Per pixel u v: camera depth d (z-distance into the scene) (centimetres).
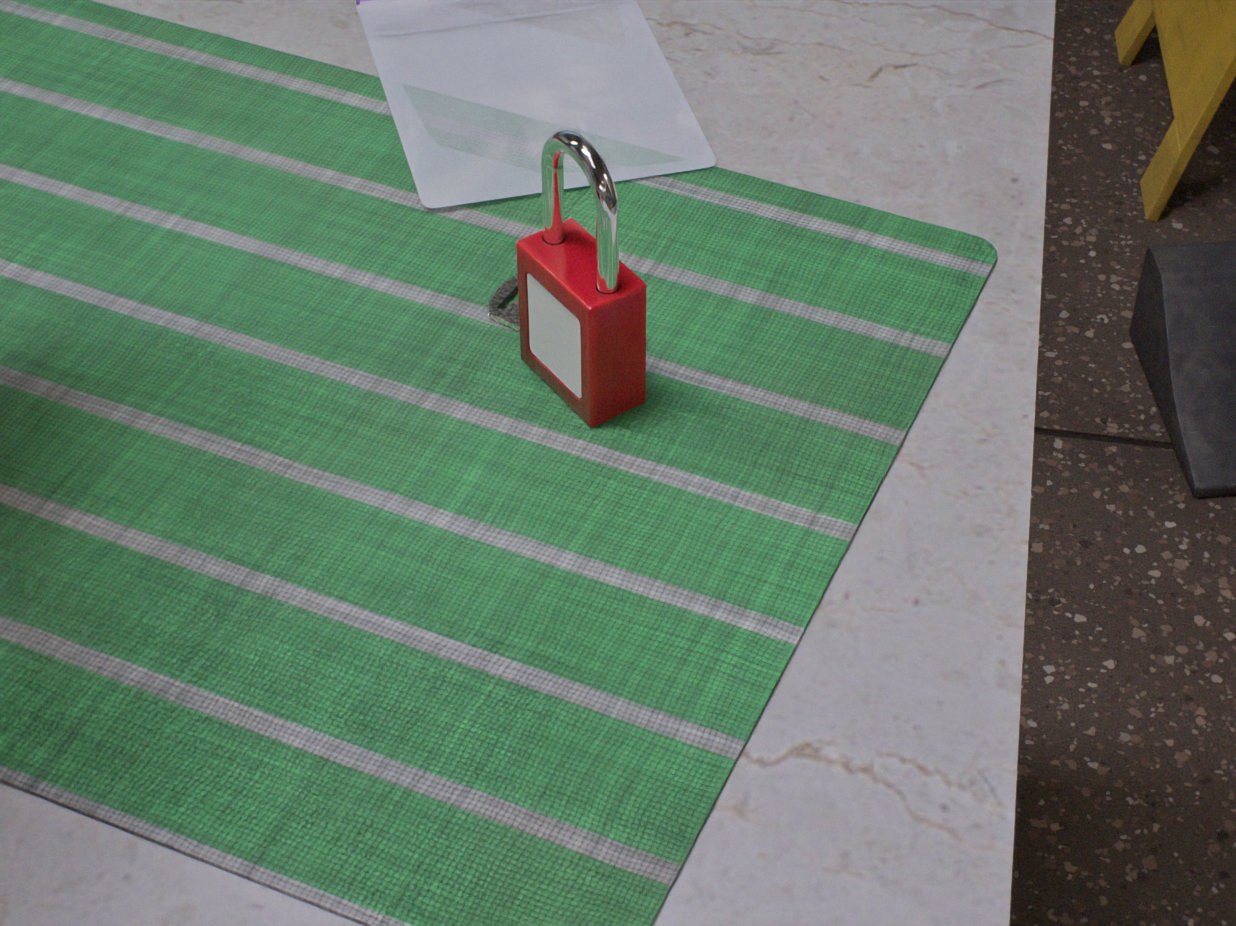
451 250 71.1
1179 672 161.5
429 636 59.3
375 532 62.1
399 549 61.6
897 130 76.1
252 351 67.6
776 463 64.1
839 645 59.3
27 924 53.0
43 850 54.6
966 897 53.5
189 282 70.0
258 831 54.8
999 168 74.5
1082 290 192.6
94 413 65.6
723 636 59.3
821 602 60.4
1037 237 71.8
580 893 53.4
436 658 58.8
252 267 70.5
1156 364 181.0
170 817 55.1
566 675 58.3
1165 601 166.5
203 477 63.7
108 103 77.0
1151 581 168.0
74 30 80.2
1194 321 178.1
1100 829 151.4
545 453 64.4
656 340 68.0
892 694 58.1
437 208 72.7
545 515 62.6
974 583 60.9
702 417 65.5
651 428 65.1
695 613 59.9
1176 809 152.6
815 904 53.4
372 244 71.3
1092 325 189.3
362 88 77.6
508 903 53.2
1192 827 151.6
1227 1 193.4
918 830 55.0
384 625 59.6
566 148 60.7
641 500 63.0
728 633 59.4
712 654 58.9
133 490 63.3
